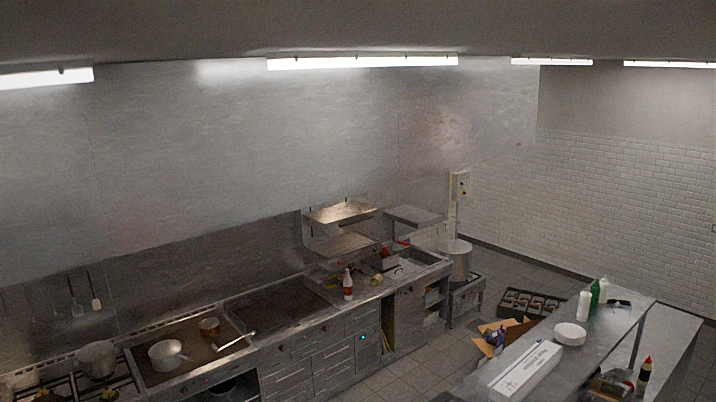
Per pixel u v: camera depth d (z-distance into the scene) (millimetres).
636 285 5038
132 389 2720
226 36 949
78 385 2741
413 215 4350
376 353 3947
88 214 1873
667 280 4731
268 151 2387
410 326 4180
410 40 1368
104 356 2735
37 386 2696
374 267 4387
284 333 3239
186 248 3303
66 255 1847
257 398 3295
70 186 1802
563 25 875
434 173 3316
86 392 2660
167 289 3274
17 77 1227
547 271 5946
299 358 3367
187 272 3350
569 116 5284
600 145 5053
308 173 2587
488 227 6686
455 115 3325
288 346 3270
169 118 2012
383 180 2991
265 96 2301
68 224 1828
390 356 4186
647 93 4501
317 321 3386
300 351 3355
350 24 819
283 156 2454
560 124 5403
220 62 2105
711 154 4124
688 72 4128
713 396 3437
